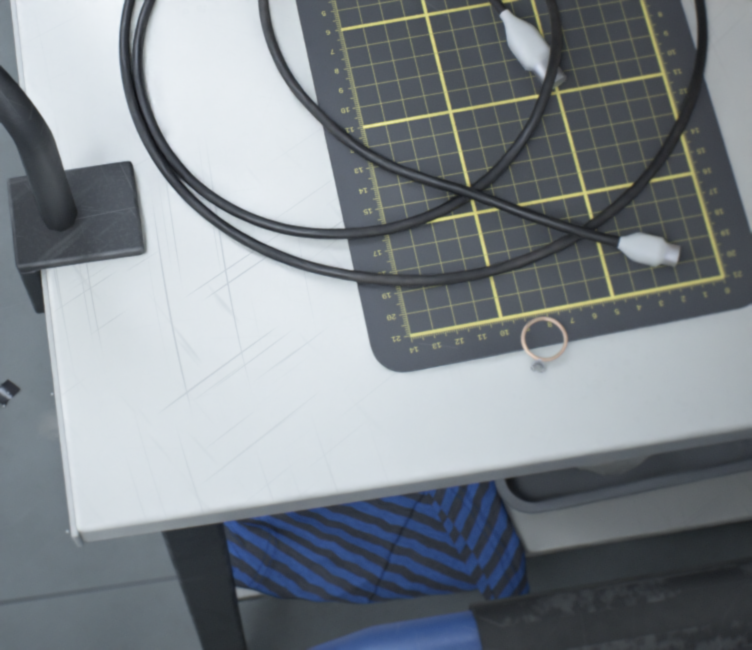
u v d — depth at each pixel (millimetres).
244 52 874
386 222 836
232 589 1092
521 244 830
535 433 800
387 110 857
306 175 849
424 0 879
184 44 876
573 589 536
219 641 1271
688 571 535
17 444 1569
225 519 807
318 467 797
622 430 799
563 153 847
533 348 814
